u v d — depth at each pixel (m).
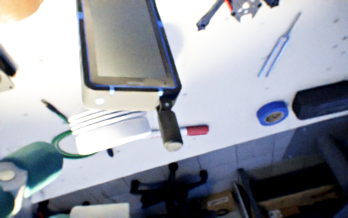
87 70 0.258
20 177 0.135
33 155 0.145
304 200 2.797
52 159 0.150
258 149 2.560
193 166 2.572
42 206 2.574
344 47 0.534
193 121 0.616
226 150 2.468
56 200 2.544
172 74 0.283
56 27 0.395
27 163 0.140
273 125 0.688
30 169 0.140
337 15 0.475
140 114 0.405
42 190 0.708
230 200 3.065
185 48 0.463
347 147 2.852
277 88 0.586
